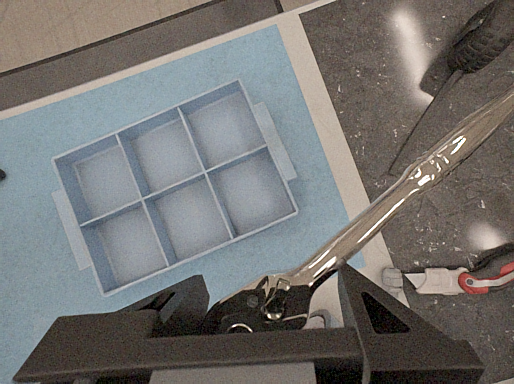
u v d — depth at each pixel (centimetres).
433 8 37.0
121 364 6.9
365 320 9.8
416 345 8.8
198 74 37.4
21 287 36.2
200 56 37.5
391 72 36.6
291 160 36.1
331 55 37.0
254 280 11.7
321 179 35.8
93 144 33.9
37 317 35.8
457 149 12.1
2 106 137.7
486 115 12.4
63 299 35.9
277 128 36.5
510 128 35.6
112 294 32.2
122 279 35.4
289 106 36.6
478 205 35.0
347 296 10.9
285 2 137.6
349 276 11.6
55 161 33.7
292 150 36.2
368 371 8.7
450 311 34.3
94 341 7.6
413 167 12.4
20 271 36.3
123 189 36.2
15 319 35.9
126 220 35.9
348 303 10.8
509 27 29.4
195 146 33.4
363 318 9.9
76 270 36.1
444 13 36.9
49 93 137.4
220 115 36.5
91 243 33.7
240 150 36.1
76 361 7.2
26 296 36.1
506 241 34.6
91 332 7.8
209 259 35.6
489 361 33.7
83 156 35.9
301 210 35.6
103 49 138.1
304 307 11.3
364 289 10.9
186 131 36.5
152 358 7.0
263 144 35.9
